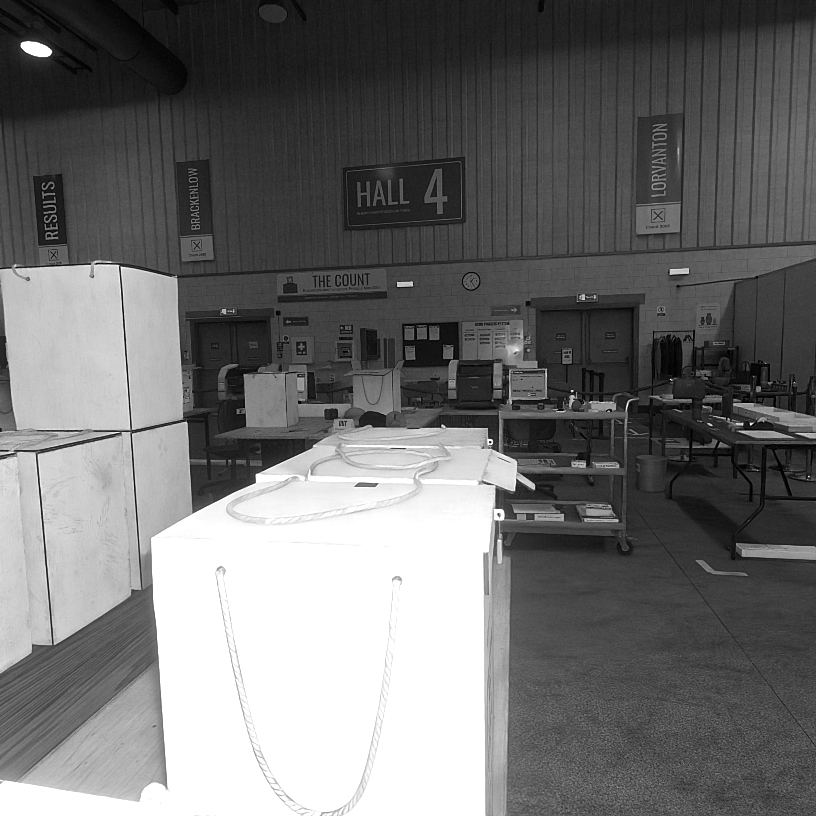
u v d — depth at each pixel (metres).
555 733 1.924
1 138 13.406
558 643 2.511
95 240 13.186
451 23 11.200
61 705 0.975
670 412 4.697
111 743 0.876
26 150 13.334
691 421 4.111
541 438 4.593
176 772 0.594
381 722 0.536
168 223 12.819
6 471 1.093
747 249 10.534
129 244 13.024
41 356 1.434
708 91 10.437
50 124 13.155
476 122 11.276
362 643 0.539
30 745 0.876
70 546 1.220
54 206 13.287
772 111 10.247
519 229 11.336
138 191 12.848
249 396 4.299
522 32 10.930
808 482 5.308
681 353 10.439
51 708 0.968
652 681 2.211
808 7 10.000
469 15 11.120
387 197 11.730
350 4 11.547
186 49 12.327
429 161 11.491
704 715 2.001
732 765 1.760
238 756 0.577
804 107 10.163
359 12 11.494
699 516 4.329
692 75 10.462
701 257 10.700
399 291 11.896
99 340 1.407
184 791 0.594
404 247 11.824
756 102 10.273
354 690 0.545
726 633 2.566
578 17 10.741
